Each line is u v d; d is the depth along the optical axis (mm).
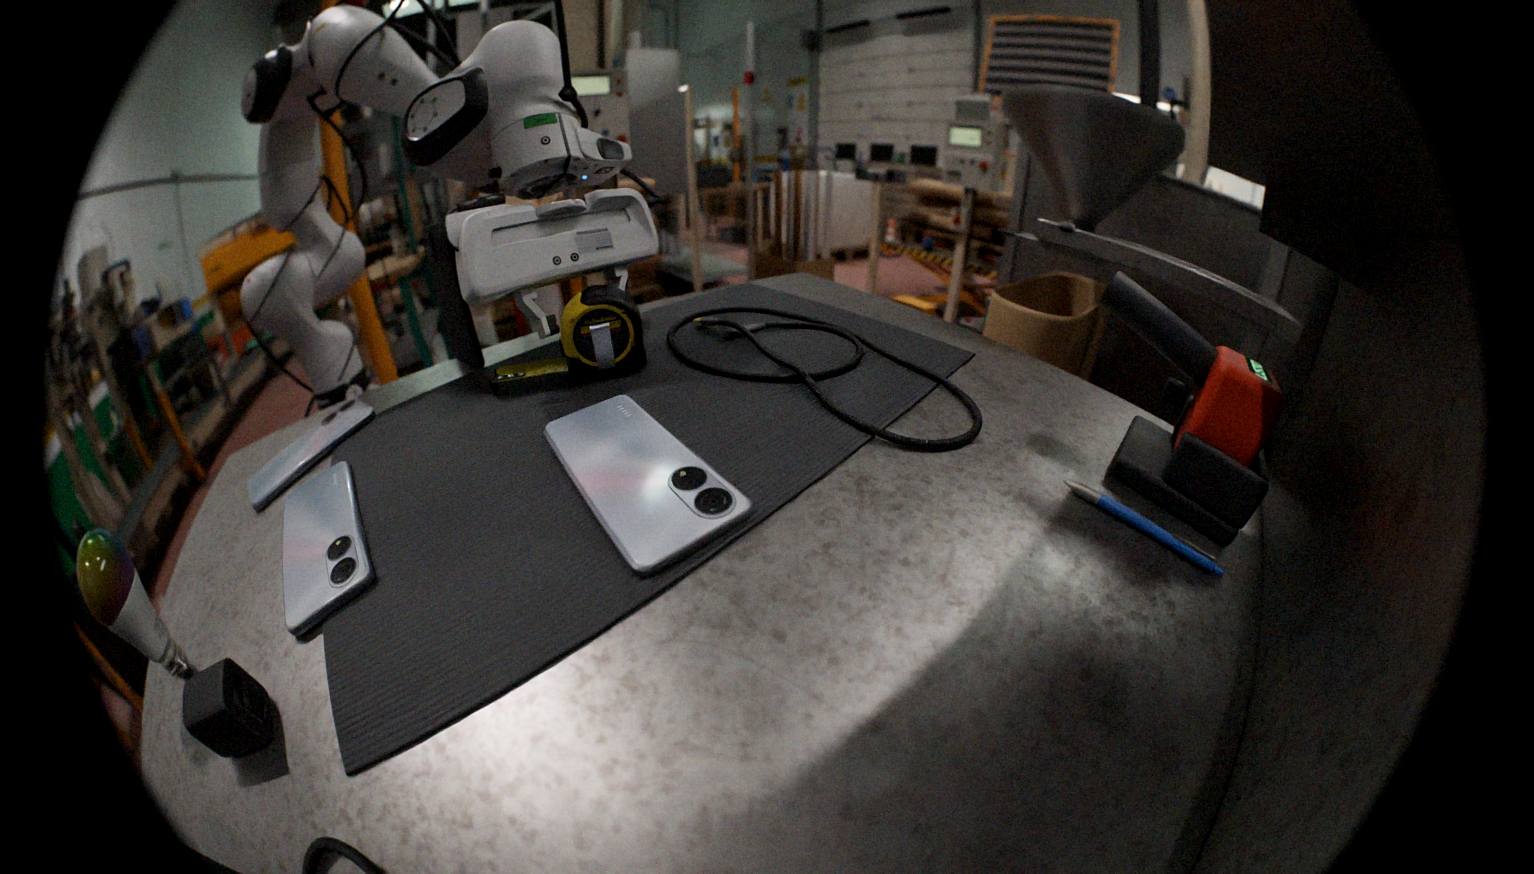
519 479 255
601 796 110
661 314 517
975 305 2651
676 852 95
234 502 194
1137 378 720
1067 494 244
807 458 278
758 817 108
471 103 247
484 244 275
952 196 2516
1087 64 1953
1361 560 52
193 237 1903
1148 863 56
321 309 1028
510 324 2379
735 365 393
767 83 7107
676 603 189
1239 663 113
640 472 252
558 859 85
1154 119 296
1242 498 165
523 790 106
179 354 1678
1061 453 282
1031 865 77
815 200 1979
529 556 203
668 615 183
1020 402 346
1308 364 363
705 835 102
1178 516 212
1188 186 483
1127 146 346
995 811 100
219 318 1901
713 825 105
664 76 5091
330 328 458
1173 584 170
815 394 335
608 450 269
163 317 1452
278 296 345
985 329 546
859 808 110
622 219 376
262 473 222
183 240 1656
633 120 3055
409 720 114
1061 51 2072
